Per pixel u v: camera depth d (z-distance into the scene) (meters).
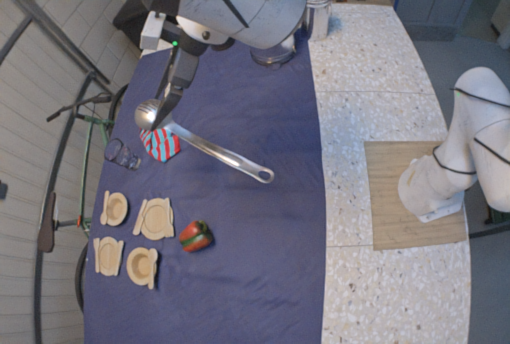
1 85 0.759
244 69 0.832
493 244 1.090
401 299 0.484
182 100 0.842
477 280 1.048
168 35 0.293
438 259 0.493
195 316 0.571
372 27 0.810
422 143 0.602
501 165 0.212
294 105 0.738
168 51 0.983
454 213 0.514
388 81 0.706
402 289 0.493
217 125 0.767
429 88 0.667
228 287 0.585
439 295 0.458
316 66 0.780
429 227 0.521
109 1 1.502
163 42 1.026
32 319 0.839
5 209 0.823
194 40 0.299
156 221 0.686
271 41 0.216
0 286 0.692
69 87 1.304
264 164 0.684
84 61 1.361
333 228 0.588
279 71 0.800
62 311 1.093
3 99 0.789
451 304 0.438
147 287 0.623
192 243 0.580
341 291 0.528
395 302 0.485
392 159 0.607
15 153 0.904
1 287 0.697
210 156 0.731
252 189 0.660
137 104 0.894
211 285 0.595
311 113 0.716
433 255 0.501
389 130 0.647
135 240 0.684
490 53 1.590
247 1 0.165
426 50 1.740
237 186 0.678
